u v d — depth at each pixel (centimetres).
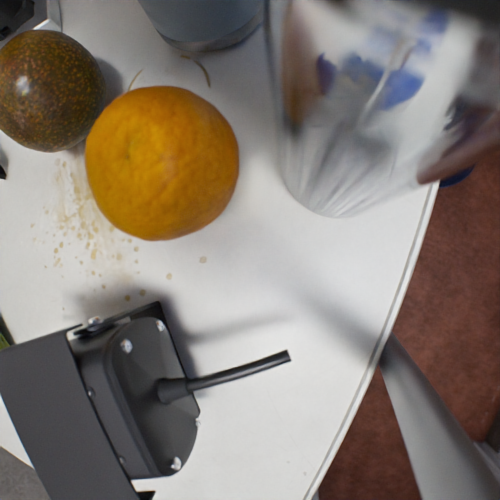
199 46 16.3
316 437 17.8
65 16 18.7
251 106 17.7
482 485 5.6
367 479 106.8
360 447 106.8
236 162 12.3
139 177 10.0
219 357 18.2
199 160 10.4
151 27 18.1
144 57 18.2
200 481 18.6
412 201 17.1
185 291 18.3
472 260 101.9
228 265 18.0
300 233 17.7
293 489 18.1
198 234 18.1
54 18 17.6
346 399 17.6
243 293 18.0
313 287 17.7
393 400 13.3
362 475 106.9
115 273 18.7
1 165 19.4
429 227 103.1
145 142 9.8
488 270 101.4
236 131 17.8
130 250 18.5
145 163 9.9
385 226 17.2
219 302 18.1
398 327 104.8
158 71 18.2
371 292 17.4
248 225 17.9
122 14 18.3
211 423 18.4
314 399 17.8
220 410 18.3
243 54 17.7
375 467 106.4
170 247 18.3
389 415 105.6
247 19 15.4
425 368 104.2
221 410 18.3
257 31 17.6
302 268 17.7
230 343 18.1
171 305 18.4
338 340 17.6
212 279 18.1
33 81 11.4
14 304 19.5
